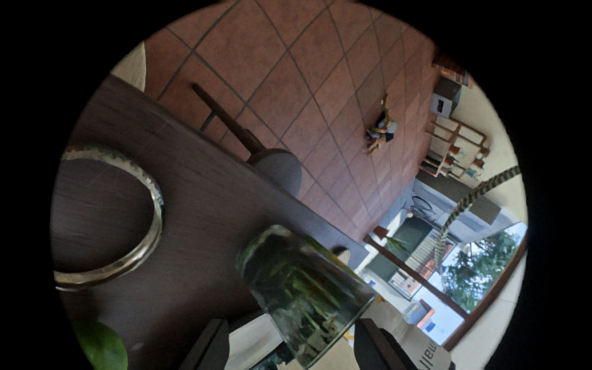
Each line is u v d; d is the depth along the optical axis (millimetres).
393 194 3956
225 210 133
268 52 778
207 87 720
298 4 698
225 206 131
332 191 2000
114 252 96
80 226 77
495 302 3146
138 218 95
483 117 2252
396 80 1545
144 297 129
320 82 1062
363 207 3063
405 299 7442
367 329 87
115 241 93
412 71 1621
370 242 4513
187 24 531
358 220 3320
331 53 979
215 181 114
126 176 80
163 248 117
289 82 940
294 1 678
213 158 105
